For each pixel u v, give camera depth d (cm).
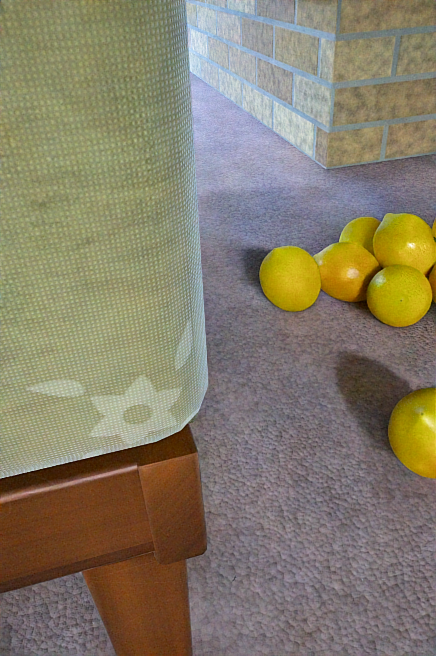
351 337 52.2
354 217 75.3
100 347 13.4
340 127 88.3
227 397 46.0
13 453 14.9
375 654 28.8
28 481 17.3
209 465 40.0
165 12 9.8
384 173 89.2
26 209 10.8
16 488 17.1
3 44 9.0
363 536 34.6
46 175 10.5
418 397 35.5
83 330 13.0
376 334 52.4
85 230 11.4
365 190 83.4
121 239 11.8
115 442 15.9
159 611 22.8
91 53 9.4
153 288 12.9
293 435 42.1
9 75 9.3
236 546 34.4
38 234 11.2
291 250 52.6
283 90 103.1
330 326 53.9
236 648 29.4
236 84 130.7
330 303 57.4
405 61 85.1
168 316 13.6
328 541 34.4
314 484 38.1
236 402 45.4
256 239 71.0
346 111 87.0
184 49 10.8
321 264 55.3
